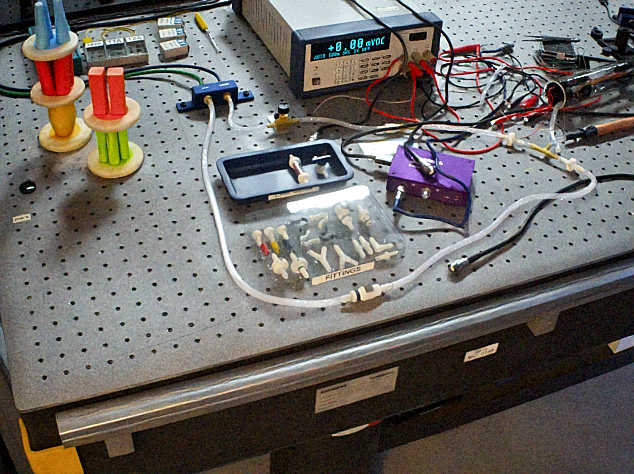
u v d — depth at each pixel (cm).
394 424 159.9
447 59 140.0
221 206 107.5
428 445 188.1
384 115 125.6
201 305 94.5
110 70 102.5
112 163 110.4
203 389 87.2
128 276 97.0
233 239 103.0
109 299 94.0
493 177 116.1
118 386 85.0
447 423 163.1
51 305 92.6
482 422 193.8
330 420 105.1
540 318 103.1
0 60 132.1
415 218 108.3
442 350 104.4
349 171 111.1
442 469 183.4
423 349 96.3
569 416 196.2
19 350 87.3
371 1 132.7
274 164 114.1
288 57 128.5
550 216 110.6
